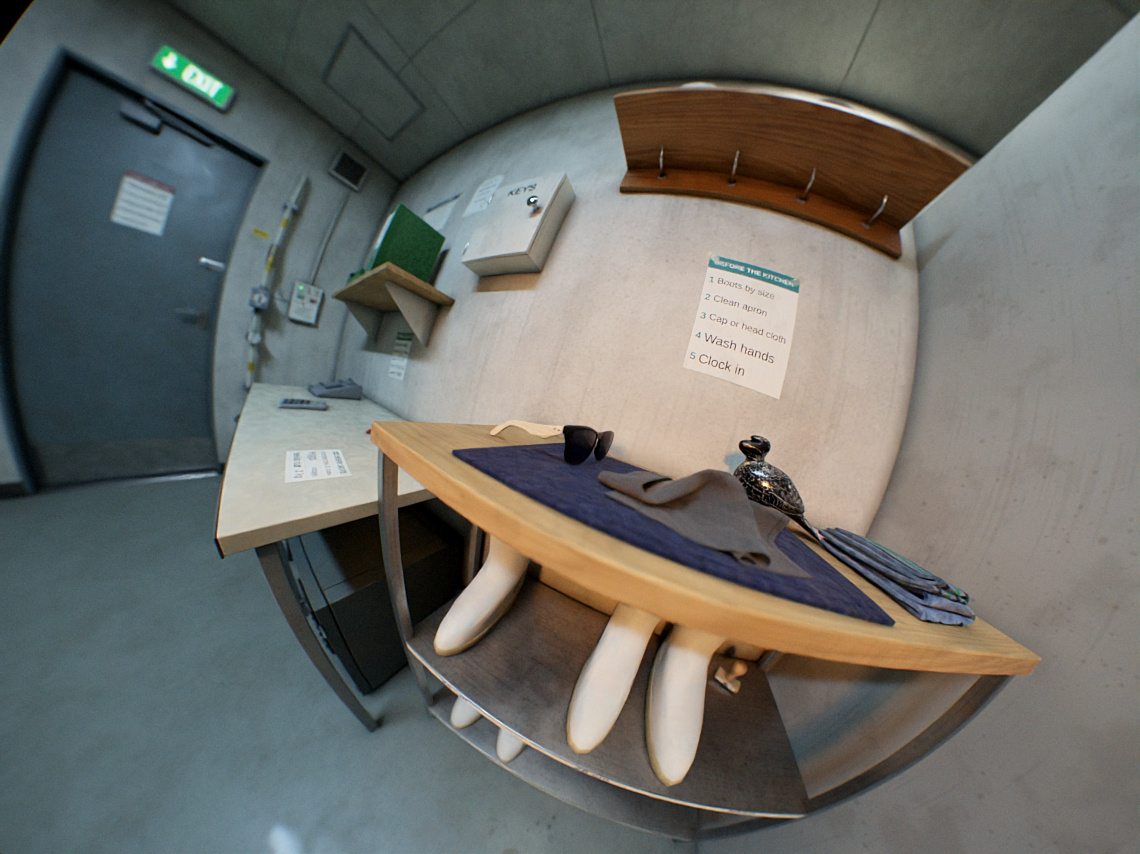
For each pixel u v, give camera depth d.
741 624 0.082
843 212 0.210
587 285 0.430
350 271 0.838
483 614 0.310
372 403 0.727
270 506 0.123
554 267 0.451
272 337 0.570
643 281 0.393
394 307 0.640
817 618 0.075
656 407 0.409
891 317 0.226
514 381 0.502
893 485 0.247
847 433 0.292
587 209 0.411
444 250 0.580
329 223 0.565
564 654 0.333
